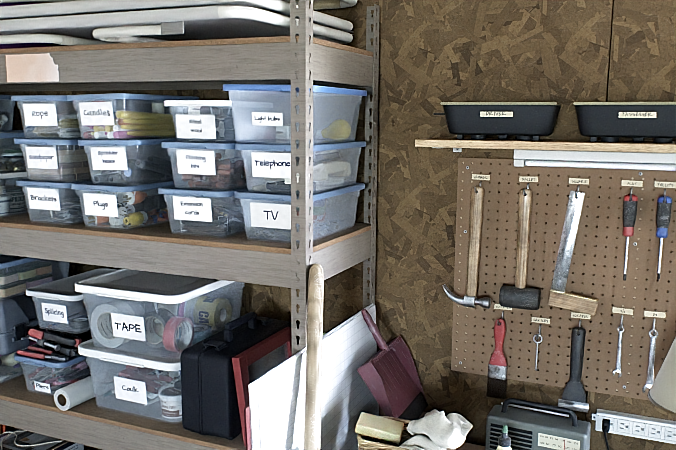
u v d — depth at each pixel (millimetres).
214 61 1654
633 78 1739
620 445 1879
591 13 1756
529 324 1907
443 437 1571
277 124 1673
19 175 2129
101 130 1858
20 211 2211
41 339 2118
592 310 1787
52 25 1617
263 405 1463
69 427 2023
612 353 1830
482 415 2024
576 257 1832
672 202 1722
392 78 1988
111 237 1859
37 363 2077
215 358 1790
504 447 1627
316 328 1597
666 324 1767
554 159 1641
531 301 1818
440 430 1584
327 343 1752
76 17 1583
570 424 1766
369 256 2019
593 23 1758
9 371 2306
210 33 1909
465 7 1878
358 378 1947
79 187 1893
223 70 1648
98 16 1558
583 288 1836
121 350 1978
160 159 1941
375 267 2093
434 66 1935
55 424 2044
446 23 1905
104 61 1784
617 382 1835
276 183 1792
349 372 1887
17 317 2154
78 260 1917
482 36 1871
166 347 1926
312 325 1599
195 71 1679
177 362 1870
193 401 1831
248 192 1748
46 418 2056
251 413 1427
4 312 2120
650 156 1557
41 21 1625
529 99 1846
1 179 2148
